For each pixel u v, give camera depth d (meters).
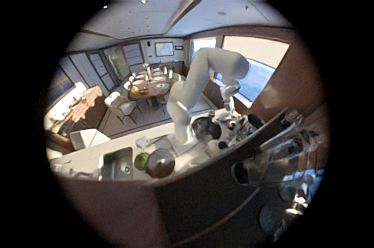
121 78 3.990
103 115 1.899
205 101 2.558
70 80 0.902
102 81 2.221
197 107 2.314
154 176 0.290
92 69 1.663
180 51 3.439
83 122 1.107
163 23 1.153
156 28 1.442
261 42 0.786
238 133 0.624
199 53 0.200
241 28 0.855
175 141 0.554
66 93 0.834
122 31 1.098
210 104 2.460
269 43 0.688
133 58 2.806
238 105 1.566
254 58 1.038
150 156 0.344
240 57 0.161
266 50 0.787
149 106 2.262
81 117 1.066
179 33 2.191
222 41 1.442
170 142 0.557
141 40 2.387
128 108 1.472
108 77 2.638
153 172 0.297
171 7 0.581
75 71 1.017
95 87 1.551
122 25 0.812
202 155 0.522
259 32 0.661
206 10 0.629
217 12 0.635
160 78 1.928
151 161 0.326
